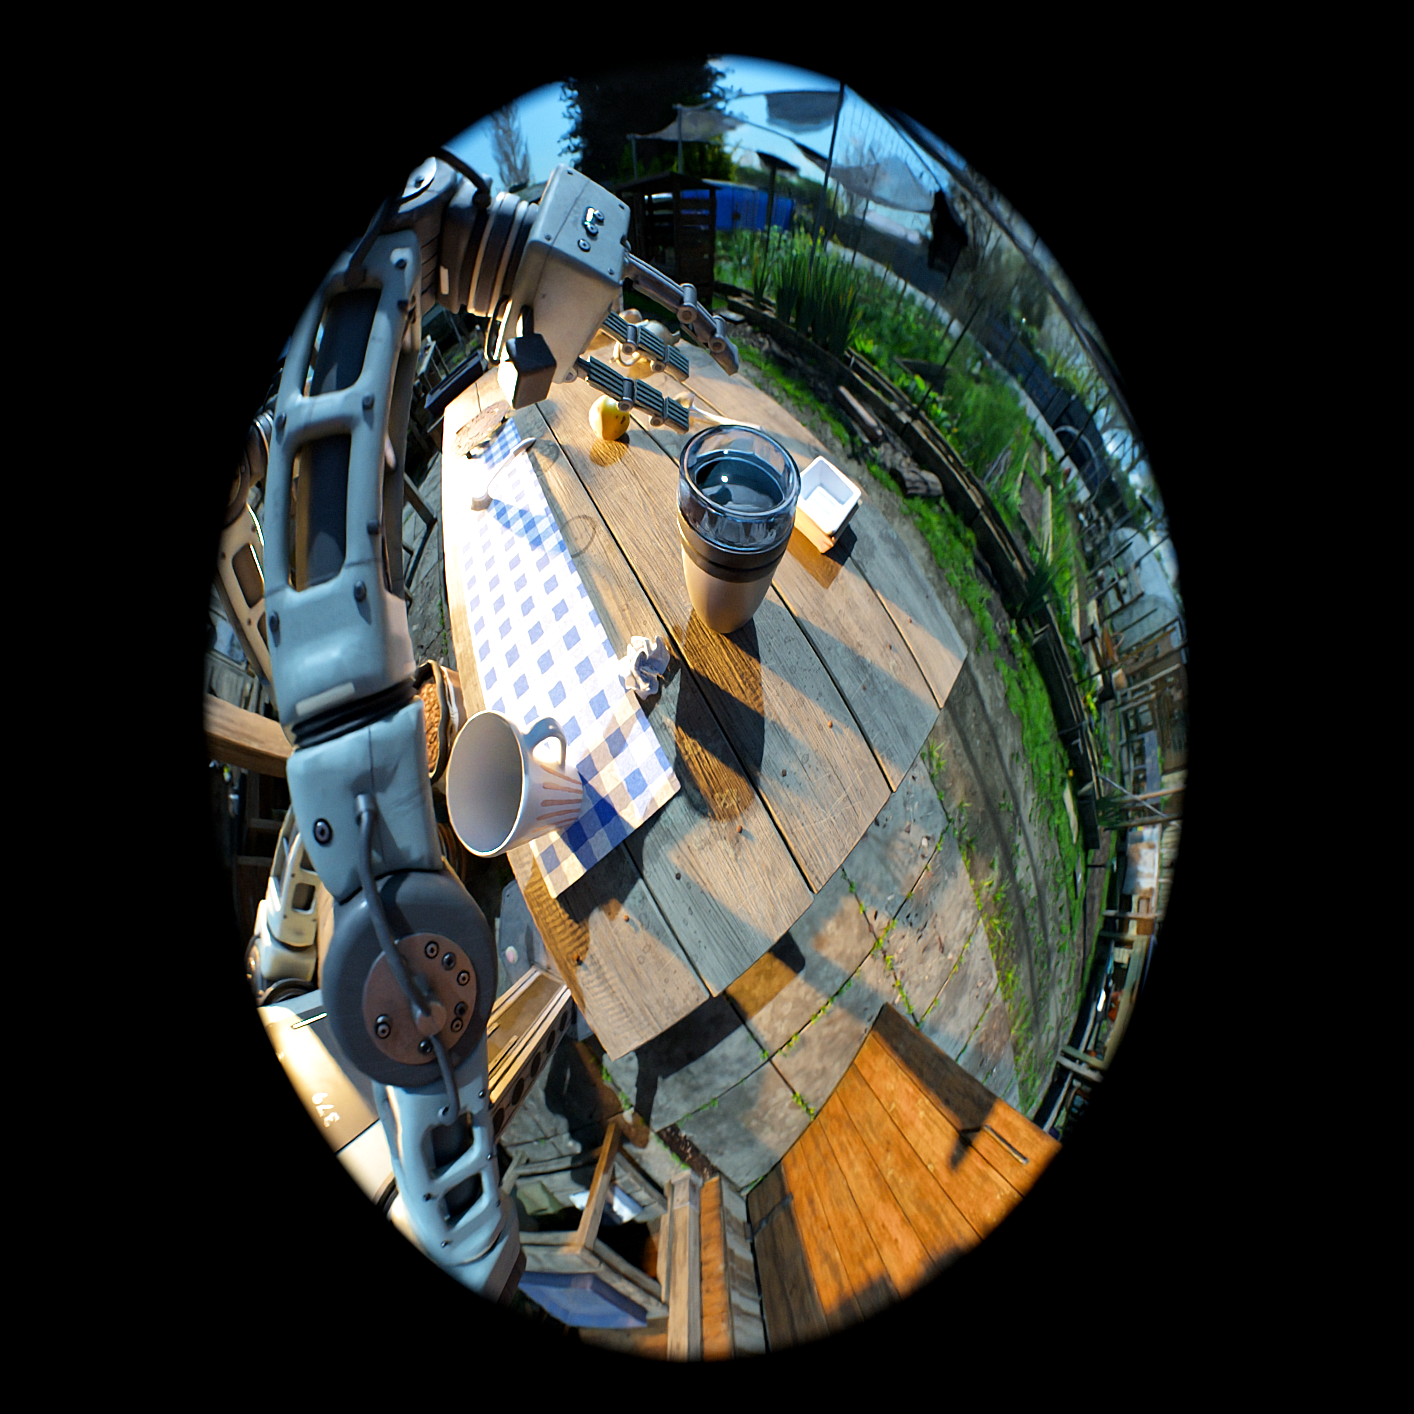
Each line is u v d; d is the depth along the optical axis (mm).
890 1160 320
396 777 68
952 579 1319
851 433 1605
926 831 1004
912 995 829
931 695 320
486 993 91
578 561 356
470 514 387
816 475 355
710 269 1830
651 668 317
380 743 61
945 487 1504
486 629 331
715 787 295
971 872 944
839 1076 761
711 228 1408
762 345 1918
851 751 303
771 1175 595
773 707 314
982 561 1409
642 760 296
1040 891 856
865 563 364
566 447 419
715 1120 728
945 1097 329
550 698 310
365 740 55
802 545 365
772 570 220
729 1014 858
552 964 669
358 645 51
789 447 418
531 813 167
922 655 333
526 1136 629
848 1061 777
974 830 990
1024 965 749
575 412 449
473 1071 73
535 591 342
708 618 288
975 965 818
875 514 390
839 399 1668
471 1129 66
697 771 298
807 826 286
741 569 206
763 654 327
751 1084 775
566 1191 465
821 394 1724
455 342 3067
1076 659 1039
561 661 320
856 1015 832
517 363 77
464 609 343
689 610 339
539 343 82
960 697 1151
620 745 300
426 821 81
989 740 1098
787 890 271
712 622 292
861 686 321
